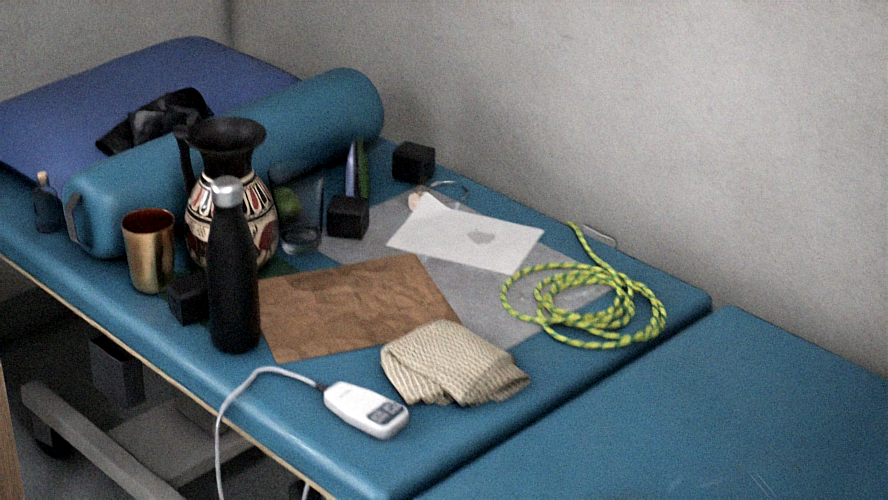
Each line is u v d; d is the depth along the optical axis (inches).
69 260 93.97
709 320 86.62
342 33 119.40
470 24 107.98
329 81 102.48
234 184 80.61
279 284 90.78
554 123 104.80
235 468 111.13
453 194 100.18
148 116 98.36
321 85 101.98
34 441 114.44
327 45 121.36
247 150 86.77
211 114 102.63
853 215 88.59
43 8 117.45
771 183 92.35
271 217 89.87
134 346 88.32
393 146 106.41
